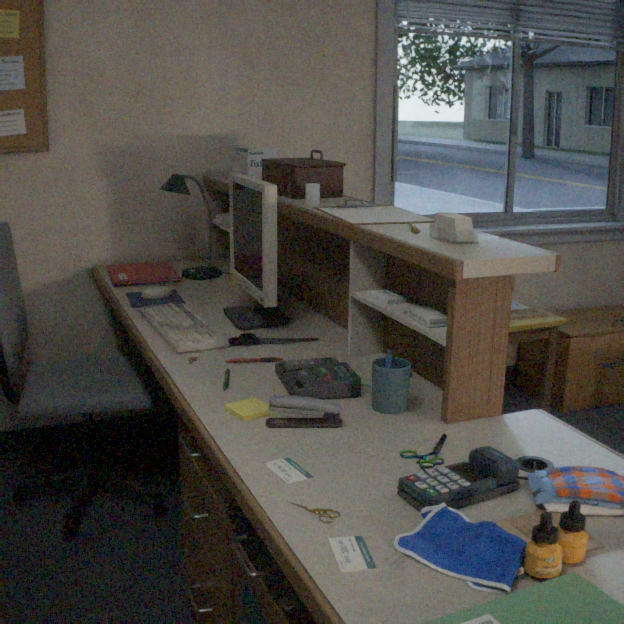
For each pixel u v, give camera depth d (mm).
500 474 1242
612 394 3595
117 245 3037
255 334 2150
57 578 2270
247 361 1914
